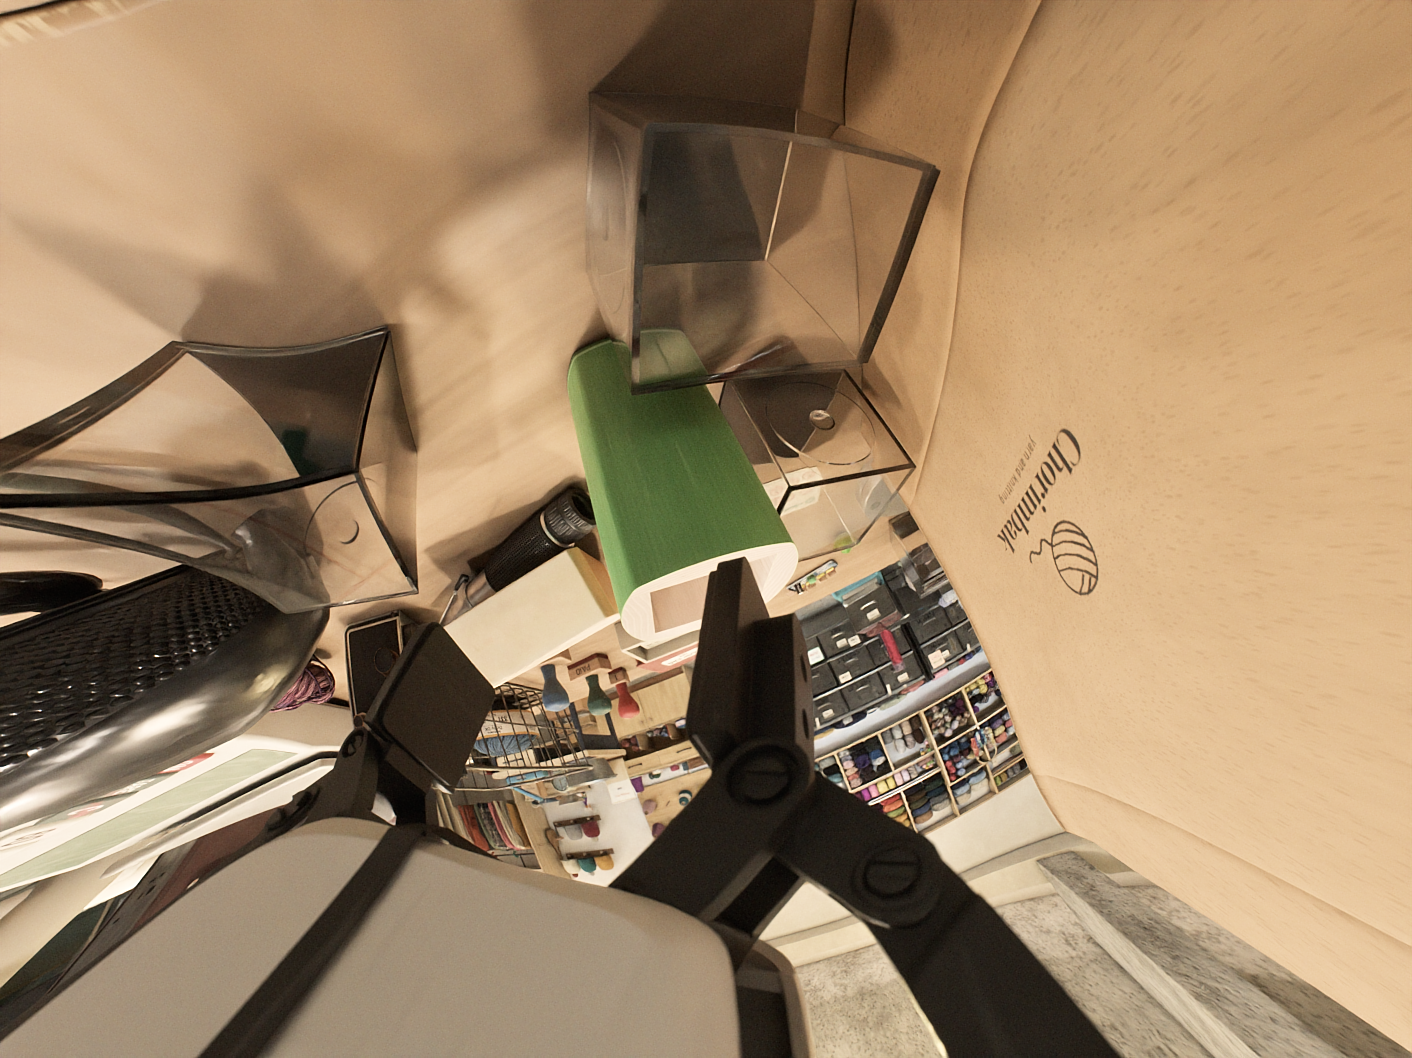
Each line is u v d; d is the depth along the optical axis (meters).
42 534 0.160
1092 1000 2.213
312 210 0.101
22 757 0.121
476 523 0.266
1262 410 0.066
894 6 0.095
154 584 0.143
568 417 0.226
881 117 0.110
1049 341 0.100
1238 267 0.063
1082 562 0.122
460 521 0.259
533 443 0.232
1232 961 2.328
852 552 0.530
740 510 0.147
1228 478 0.072
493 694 0.126
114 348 0.116
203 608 0.137
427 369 0.170
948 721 3.671
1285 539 0.070
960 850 3.036
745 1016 0.051
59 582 0.151
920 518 0.277
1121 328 0.076
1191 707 0.097
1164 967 1.971
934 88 0.092
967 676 3.782
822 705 3.723
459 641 0.246
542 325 0.177
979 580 0.222
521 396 0.204
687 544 0.139
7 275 0.105
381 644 0.294
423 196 0.108
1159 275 0.068
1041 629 0.165
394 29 0.085
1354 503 0.065
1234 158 0.061
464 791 4.684
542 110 0.101
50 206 0.097
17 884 0.378
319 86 0.088
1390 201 0.056
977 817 3.125
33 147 0.092
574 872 3.798
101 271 0.104
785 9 0.100
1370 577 0.068
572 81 0.097
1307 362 0.062
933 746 3.432
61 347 0.115
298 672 0.181
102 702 0.124
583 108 0.104
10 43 0.086
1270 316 0.062
